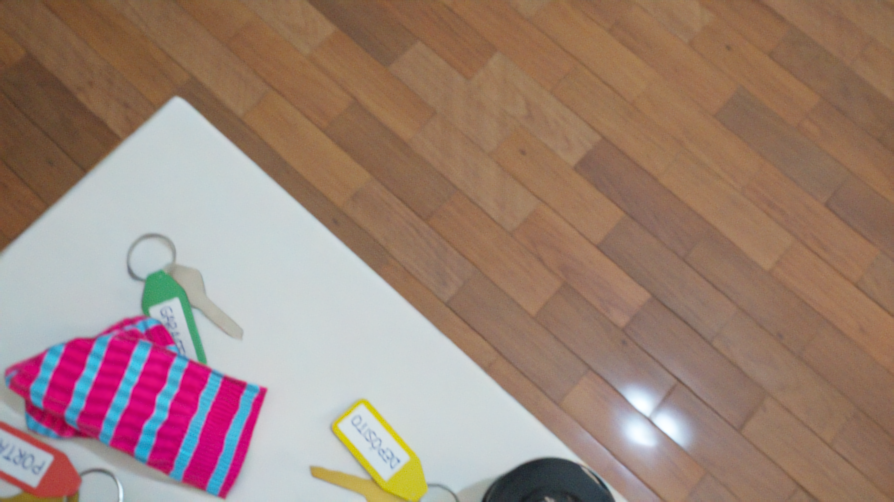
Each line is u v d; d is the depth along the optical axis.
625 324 1.252
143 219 0.443
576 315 1.254
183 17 1.365
